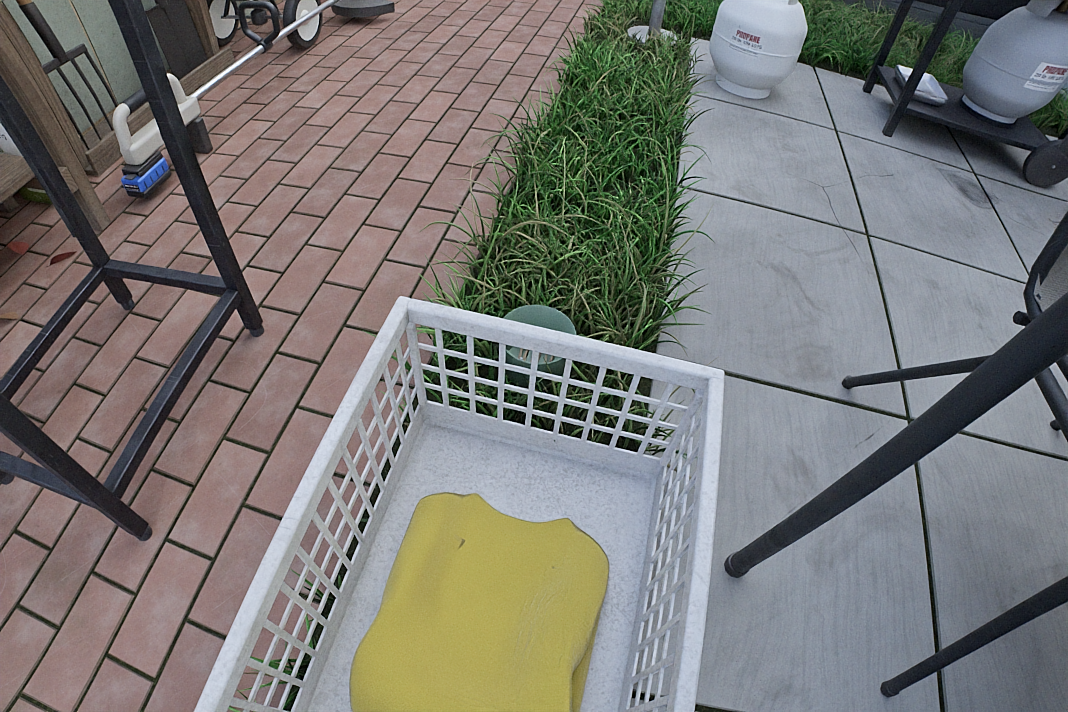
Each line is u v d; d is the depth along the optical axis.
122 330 1.048
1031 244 1.404
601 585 0.751
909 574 0.807
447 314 0.726
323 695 0.679
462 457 0.910
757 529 0.856
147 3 1.599
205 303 1.100
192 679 0.676
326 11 2.180
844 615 0.769
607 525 0.849
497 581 0.775
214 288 0.955
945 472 0.924
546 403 0.927
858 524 0.862
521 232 1.174
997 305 1.219
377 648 0.657
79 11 1.379
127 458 0.733
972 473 0.923
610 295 1.093
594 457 0.903
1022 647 0.728
